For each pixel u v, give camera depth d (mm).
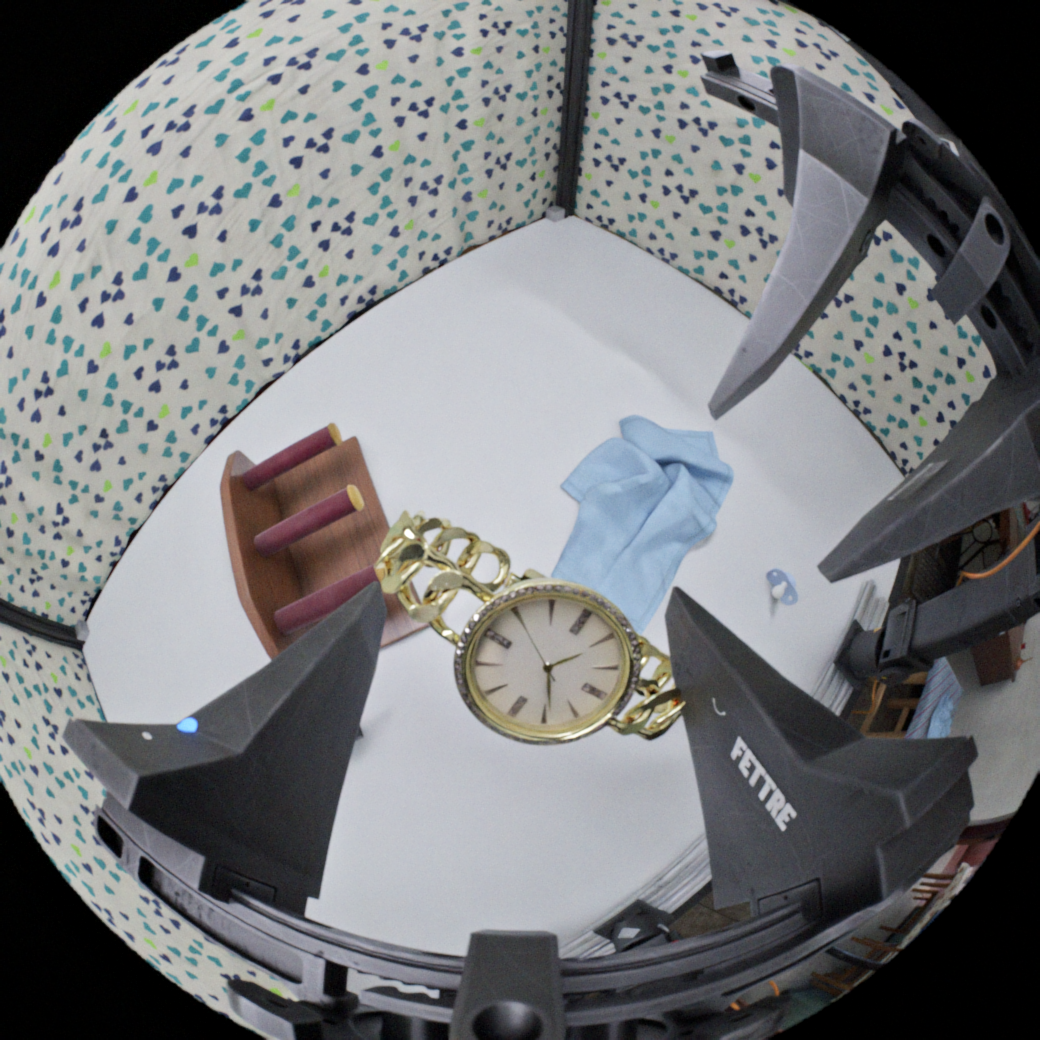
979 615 132
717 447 482
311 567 411
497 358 525
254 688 55
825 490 464
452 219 533
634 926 231
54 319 129
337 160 316
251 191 266
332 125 261
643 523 438
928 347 304
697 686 75
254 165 237
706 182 422
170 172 148
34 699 142
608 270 603
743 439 488
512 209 605
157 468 421
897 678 254
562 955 242
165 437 403
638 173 497
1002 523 551
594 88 368
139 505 418
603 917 277
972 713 503
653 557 427
